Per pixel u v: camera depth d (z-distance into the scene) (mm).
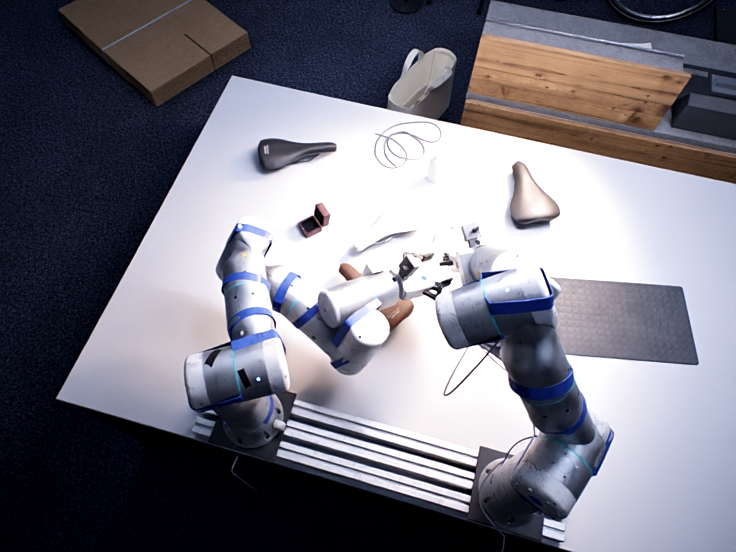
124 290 1714
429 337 1658
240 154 1970
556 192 1916
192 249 1786
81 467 2155
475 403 1568
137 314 1677
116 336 1643
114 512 2082
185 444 2200
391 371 1607
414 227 1780
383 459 1454
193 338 1644
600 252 1806
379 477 1440
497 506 1346
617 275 1768
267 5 3431
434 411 1555
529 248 1809
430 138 2019
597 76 1885
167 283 1727
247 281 1284
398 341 1651
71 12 3202
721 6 3457
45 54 3196
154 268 1751
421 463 1451
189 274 1743
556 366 925
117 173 2814
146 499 2105
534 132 2150
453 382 1595
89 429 2222
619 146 2098
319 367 1609
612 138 2074
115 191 2762
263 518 2080
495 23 1981
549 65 1898
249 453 1450
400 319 1611
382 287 1400
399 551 2037
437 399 1571
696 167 2087
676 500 1459
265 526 2068
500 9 2316
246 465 2167
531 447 1103
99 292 2503
